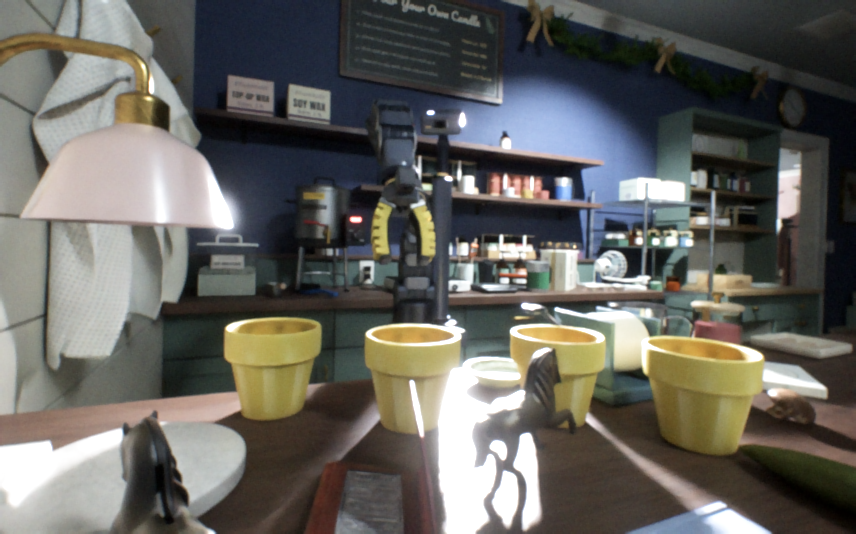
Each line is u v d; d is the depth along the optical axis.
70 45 0.303
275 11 2.057
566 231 2.758
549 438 0.427
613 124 2.897
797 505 0.324
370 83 2.243
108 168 0.273
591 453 0.398
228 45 1.981
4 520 0.257
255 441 0.403
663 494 0.334
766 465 0.363
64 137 0.583
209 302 1.415
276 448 0.390
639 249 3.009
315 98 1.980
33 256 0.577
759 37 3.051
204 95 1.946
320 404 0.499
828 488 0.315
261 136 2.042
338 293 1.742
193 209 0.298
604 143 2.869
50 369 0.634
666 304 2.955
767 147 3.263
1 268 0.505
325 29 2.149
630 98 2.952
